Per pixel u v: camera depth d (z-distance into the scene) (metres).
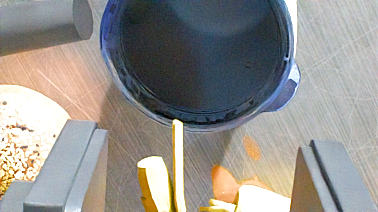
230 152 0.488
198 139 0.488
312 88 0.465
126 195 0.509
